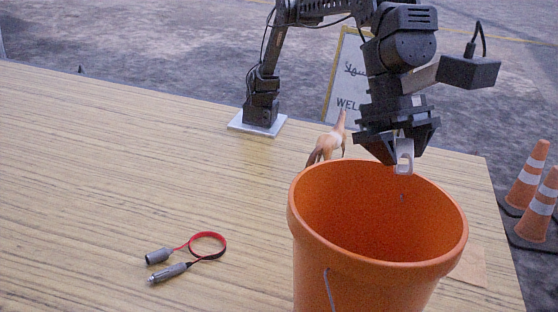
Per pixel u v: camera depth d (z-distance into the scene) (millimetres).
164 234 977
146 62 4580
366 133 596
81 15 5937
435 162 1362
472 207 1168
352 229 824
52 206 1027
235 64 4762
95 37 5165
